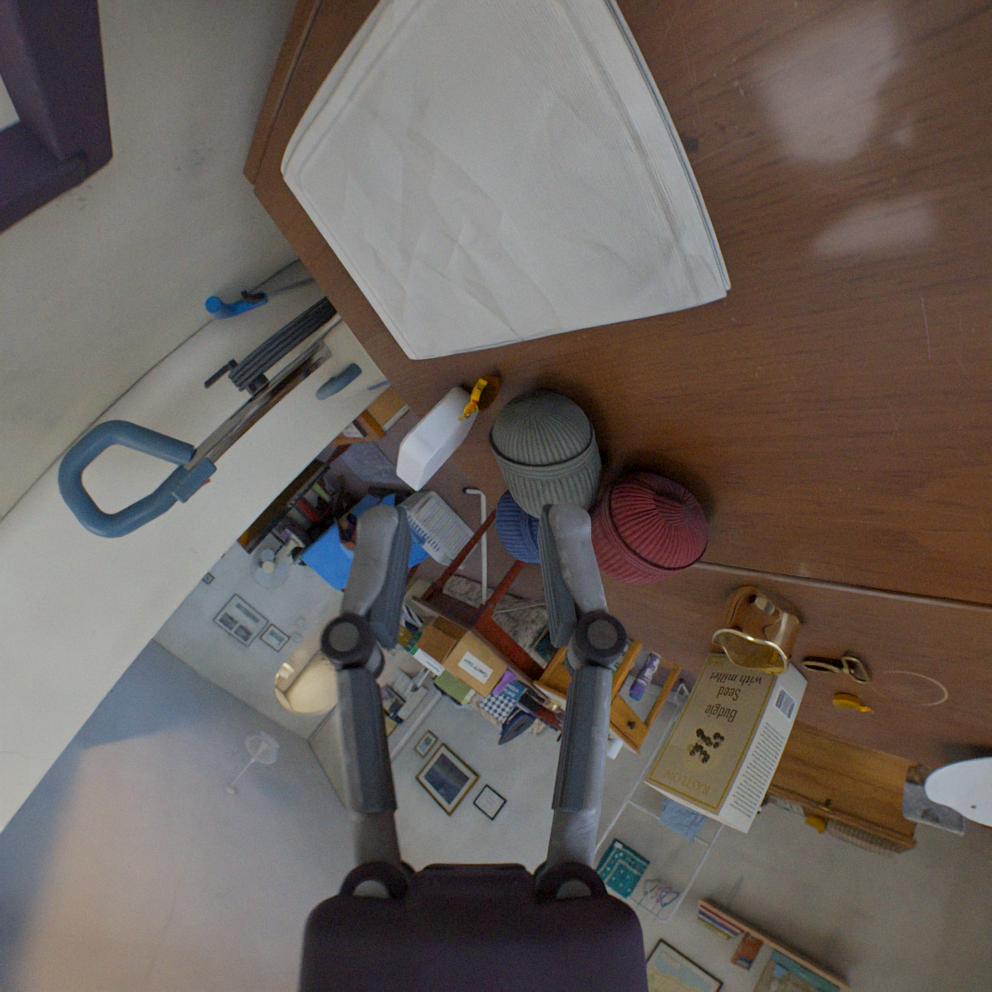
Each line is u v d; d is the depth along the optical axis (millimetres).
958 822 652
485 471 403
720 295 145
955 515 134
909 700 235
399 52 130
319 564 3585
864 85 69
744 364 166
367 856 61
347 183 210
